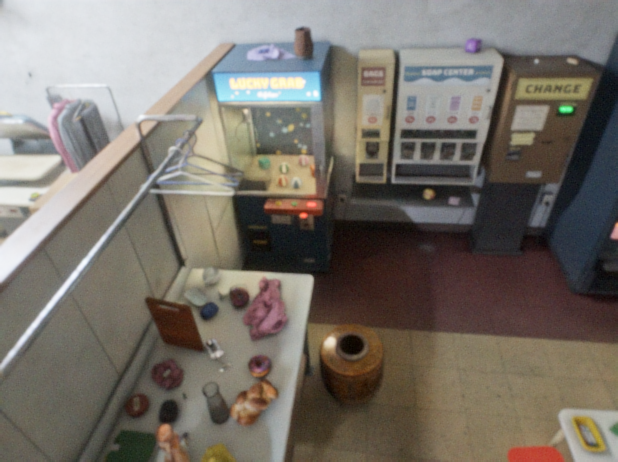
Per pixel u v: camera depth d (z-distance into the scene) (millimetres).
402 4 2820
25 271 1268
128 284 1837
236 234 3374
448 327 3075
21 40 3331
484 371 2775
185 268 2373
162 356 1995
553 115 2764
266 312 2077
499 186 3269
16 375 1247
